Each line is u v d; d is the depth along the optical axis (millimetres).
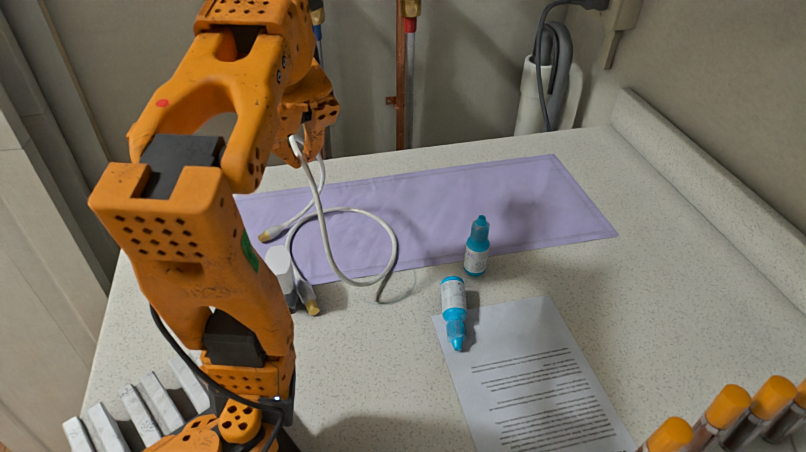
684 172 642
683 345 483
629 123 735
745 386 451
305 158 453
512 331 494
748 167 572
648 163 706
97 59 765
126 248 219
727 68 580
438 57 888
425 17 837
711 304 521
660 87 690
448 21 850
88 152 834
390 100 916
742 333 494
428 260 564
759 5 529
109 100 808
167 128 243
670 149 661
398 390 448
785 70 512
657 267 559
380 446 411
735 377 458
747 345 483
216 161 227
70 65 760
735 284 541
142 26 750
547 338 488
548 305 518
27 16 689
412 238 590
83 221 872
